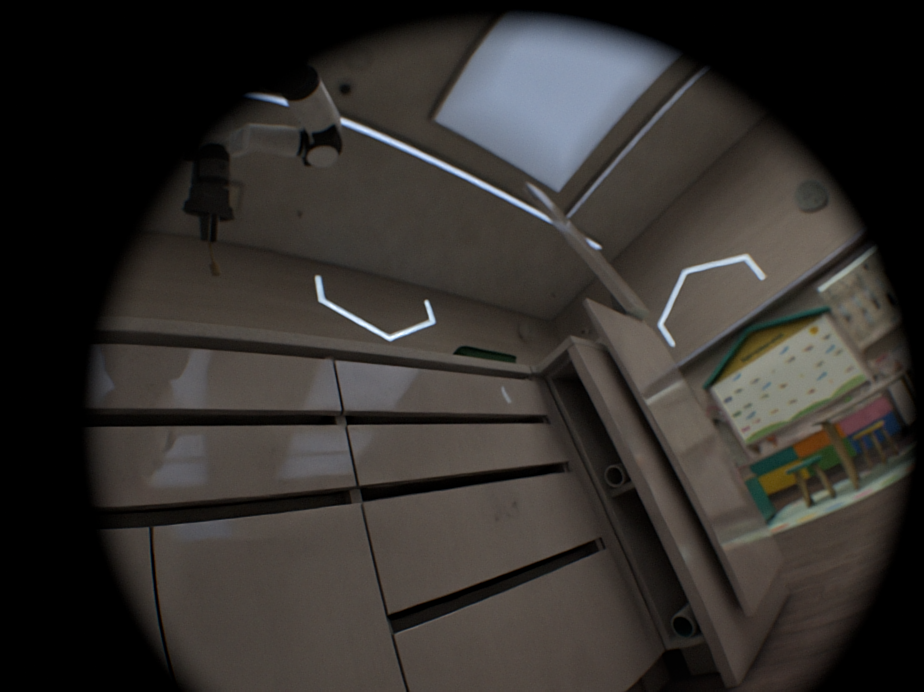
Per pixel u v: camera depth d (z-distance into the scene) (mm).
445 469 684
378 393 683
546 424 948
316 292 3569
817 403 3785
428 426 713
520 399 937
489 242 4374
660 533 789
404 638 492
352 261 3952
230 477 463
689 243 4539
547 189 3940
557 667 604
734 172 4030
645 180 4202
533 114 3068
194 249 2939
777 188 3677
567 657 626
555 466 949
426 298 4589
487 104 2871
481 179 3536
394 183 3321
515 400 922
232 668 358
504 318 5473
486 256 4560
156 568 360
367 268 4110
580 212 4385
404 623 544
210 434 473
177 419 495
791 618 834
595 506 915
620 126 3455
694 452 986
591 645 670
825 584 925
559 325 6224
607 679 649
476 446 761
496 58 2527
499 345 5019
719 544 801
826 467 3452
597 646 677
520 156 3426
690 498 854
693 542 808
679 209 4609
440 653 509
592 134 3412
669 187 4404
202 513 458
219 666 351
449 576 581
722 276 4251
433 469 668
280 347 618
